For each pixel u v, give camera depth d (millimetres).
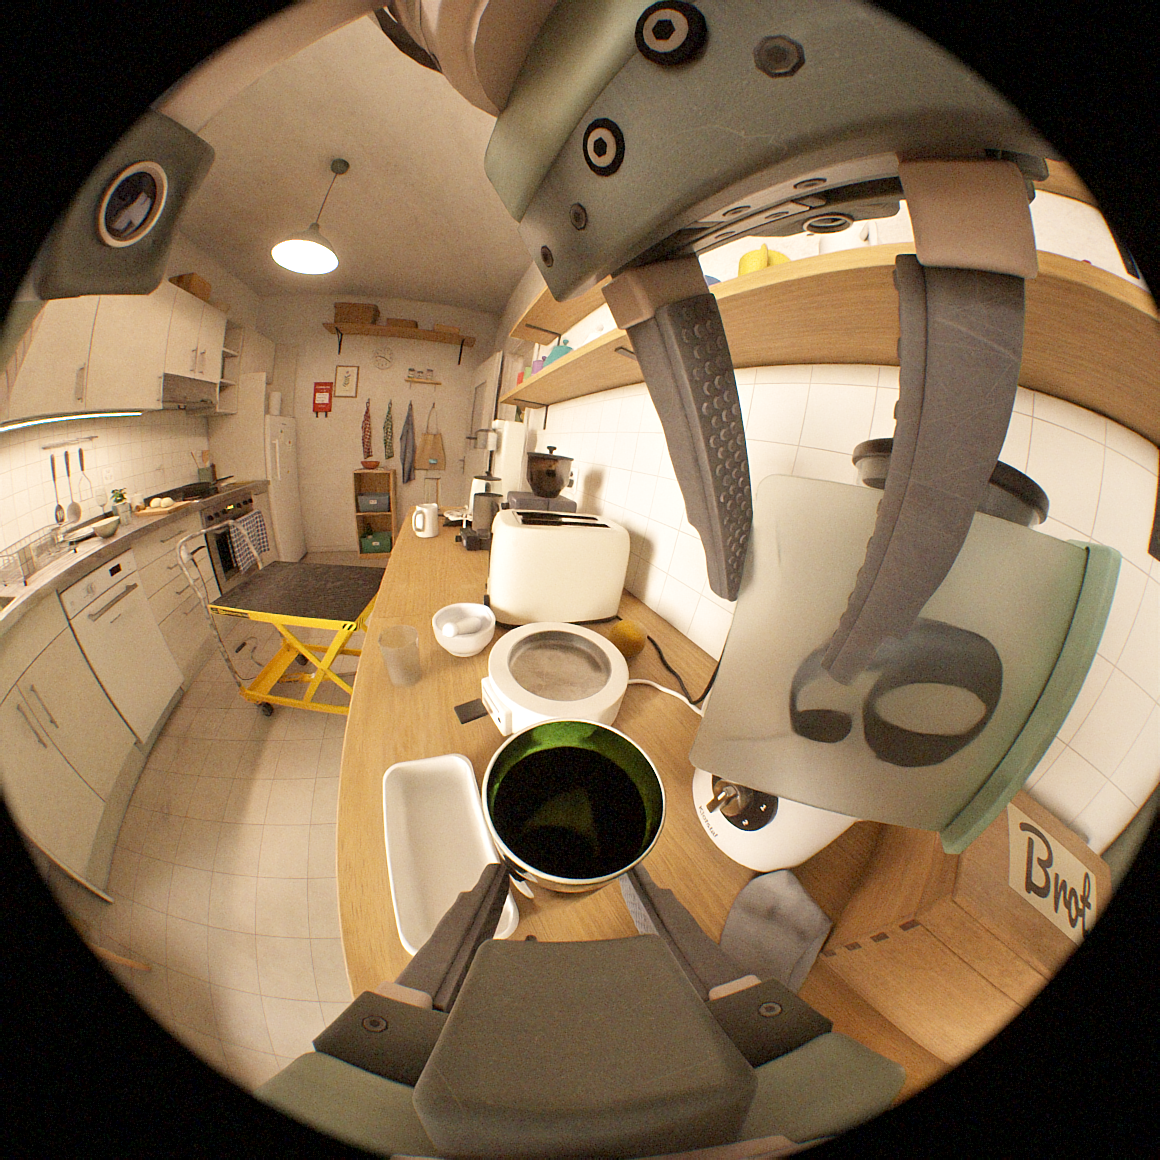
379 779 201
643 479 659
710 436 60
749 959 82
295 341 1551
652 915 55
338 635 798
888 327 150
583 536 470
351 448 2265
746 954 86
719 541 80
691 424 59
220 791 409
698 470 68
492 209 931
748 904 128
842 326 191
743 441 65
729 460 66
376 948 69
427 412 2509
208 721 594
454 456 2826
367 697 286
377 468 2426
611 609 554
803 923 95
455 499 3013
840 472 292
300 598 782
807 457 331
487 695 291
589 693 317
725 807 169
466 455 2713
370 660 344
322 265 681
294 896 287
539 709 261
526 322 955
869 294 127
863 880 110
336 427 2110
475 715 274
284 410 1702
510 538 432
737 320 267
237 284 787
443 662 381
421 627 444
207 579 888
